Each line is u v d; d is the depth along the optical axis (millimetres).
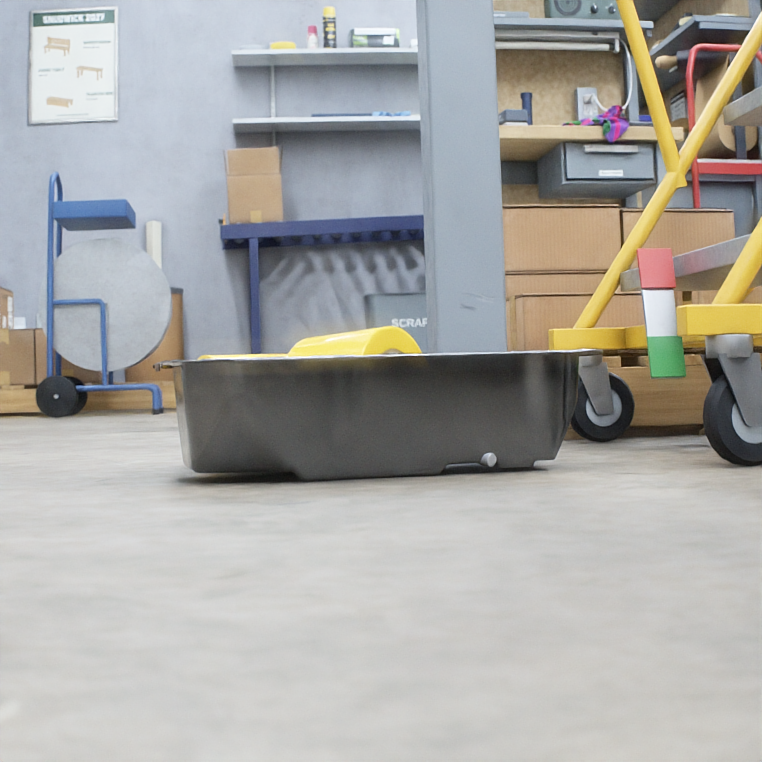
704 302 2326
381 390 1281
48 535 849
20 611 553
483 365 1302
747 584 565
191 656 456
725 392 1258
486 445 1308
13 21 6360
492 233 1834
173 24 6430
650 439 1869
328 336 1355
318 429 1263
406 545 757
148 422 3629
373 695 392
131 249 4689
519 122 4209
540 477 1235
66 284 4668
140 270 4692
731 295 1263
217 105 6448
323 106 6493
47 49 6370
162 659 452
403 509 971
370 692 396
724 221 2507
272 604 564
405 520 894
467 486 1160
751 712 348
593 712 360
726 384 1259
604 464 1382
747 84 5006
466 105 1831
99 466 1610
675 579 591
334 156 6497
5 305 5772
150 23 6420
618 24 4407
